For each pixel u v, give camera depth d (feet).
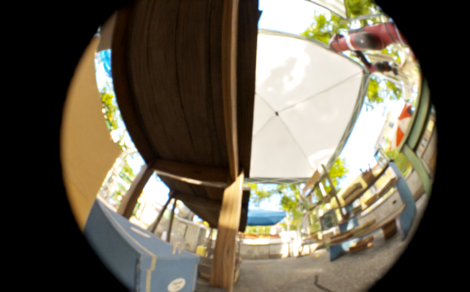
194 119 1.275
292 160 8.643
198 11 0.449
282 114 7.930
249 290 0.900
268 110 7.625
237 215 1.130
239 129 1.340
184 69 0.885
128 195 0.962
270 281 1.394
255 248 6.633
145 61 0.713
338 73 4.023
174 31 0.563
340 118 5.633
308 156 8.431
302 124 7.265
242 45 0.756
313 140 7.411
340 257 1.605
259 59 4.356
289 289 0.751
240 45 0.756
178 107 1.170
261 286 1.105
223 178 1.643
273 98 6.632
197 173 1.677
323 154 7.658
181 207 8.371
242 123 1.287
